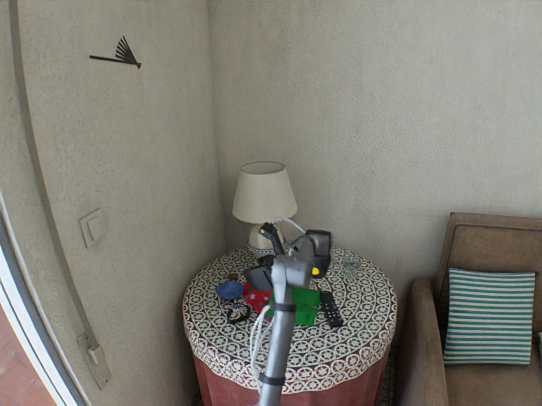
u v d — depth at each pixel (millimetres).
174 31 1174
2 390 1460
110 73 892
